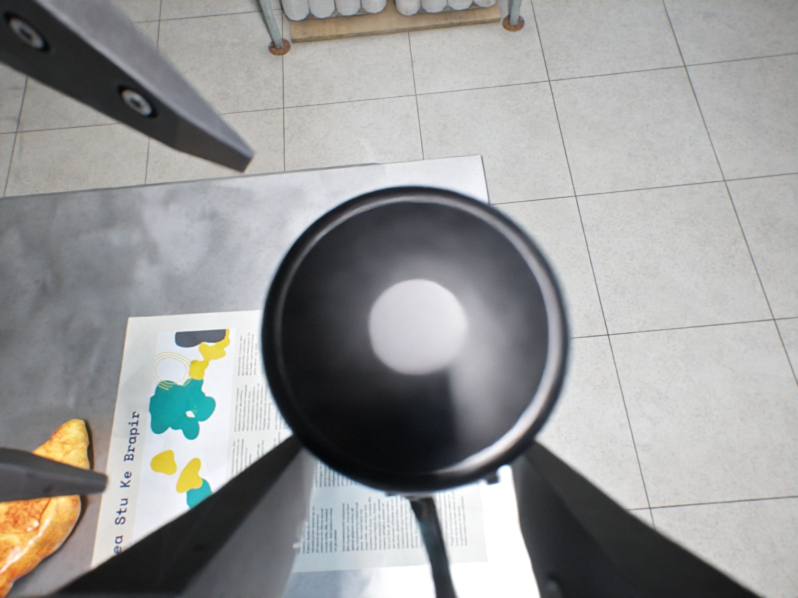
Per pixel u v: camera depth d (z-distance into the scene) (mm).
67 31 96
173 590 68
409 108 1625
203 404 455
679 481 1221
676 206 1467
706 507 1200
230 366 466
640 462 1239
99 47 96
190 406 455
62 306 494
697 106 1579
